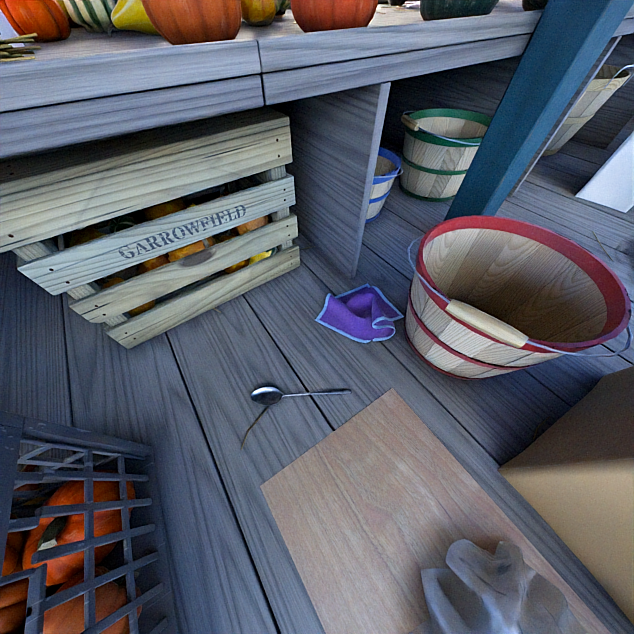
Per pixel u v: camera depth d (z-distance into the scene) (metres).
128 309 0.439
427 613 0.287
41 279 0.335
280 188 0.455
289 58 0.243
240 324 0.533
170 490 0.360
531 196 0.832
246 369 0.471
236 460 0.381
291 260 0.605
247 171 0.399
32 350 0.502
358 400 0.434
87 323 0.540
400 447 0.389
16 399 0.442
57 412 0.428
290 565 0.312
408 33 0.289
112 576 0.237
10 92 0.170
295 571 0.309
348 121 0.384
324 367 0.472
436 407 0.426
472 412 0.420
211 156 0.355
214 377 0.462
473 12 0.474
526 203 0.806
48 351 0.500
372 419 0.414
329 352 0.491
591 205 0.794
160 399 0.439
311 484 0.361
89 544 0.230
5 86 0.168
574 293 0.387
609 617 0.284
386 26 0.273
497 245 0.455
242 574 0.308
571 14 0.353
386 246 0.684
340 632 0.279
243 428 0.409
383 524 0.334
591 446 0.290
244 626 0.283
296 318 0.542
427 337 0.408
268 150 0.396
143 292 0.434
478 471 0.370
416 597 0.294
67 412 0.428
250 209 0.448
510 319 0.490
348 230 0.518
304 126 0.478
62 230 0.314
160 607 0.282
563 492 0.295
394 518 0.337
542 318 0.430
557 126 0.668
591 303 0.358
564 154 1.026
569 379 0.452
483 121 0.751
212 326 0.531
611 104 0.984
